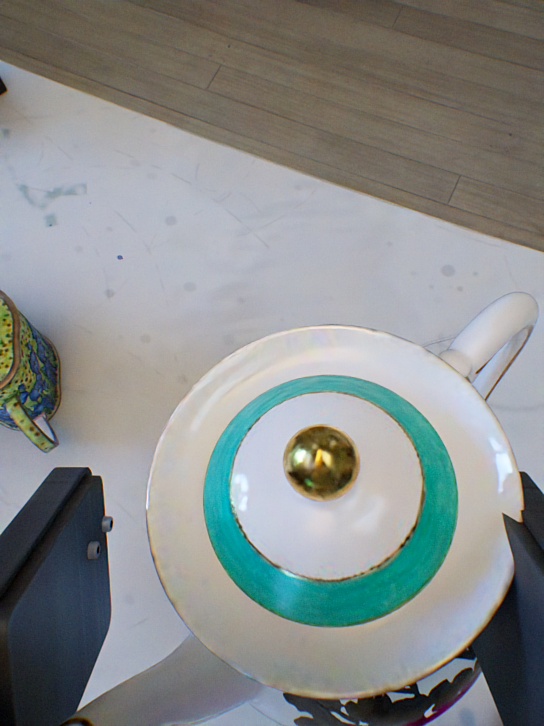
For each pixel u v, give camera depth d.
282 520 0.092
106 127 0.406
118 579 0.307
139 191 0.388
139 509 0.318
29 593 0.081
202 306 0.358
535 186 1.442
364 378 0.110
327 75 1.584
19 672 0.079
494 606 0.090
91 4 1.696
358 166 1.485
